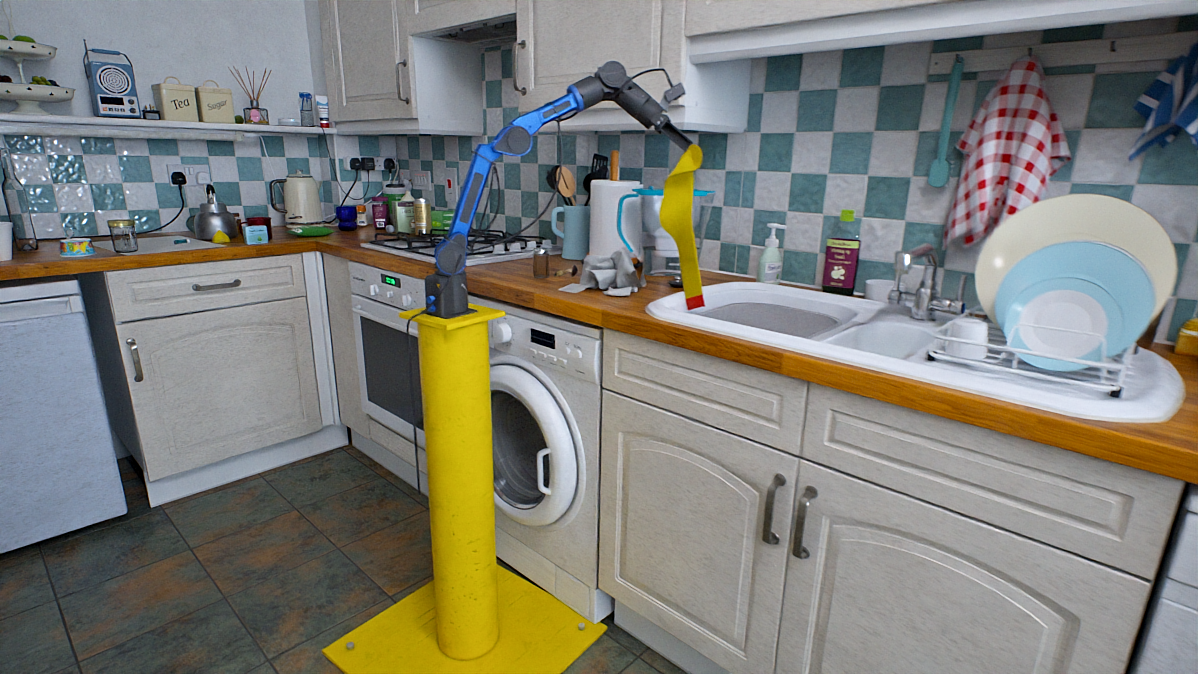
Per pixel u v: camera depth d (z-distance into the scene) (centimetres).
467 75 241.4
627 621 168.1
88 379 196.5
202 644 161.8
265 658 157.8
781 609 124.7
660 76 152.4
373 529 212.5
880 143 150.0
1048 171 123.4
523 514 172.7
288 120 264.3
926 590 103.1
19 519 191.2
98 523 212.7
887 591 107.8
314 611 174.1
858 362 104.5
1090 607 87.5
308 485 239.5
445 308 133.5
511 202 248.2
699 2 141.2
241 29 257.7
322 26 261.6
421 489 235.9
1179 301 119.0
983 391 92.4
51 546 200.0
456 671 153.1
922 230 147.4
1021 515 91.2
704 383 126.1
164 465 216.8
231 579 186.4
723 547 131.0
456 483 142.5
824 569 116.2
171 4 239.3
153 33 237.2
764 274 166.5
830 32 125.4
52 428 192.5
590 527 161.6
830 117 156.8
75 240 196.5
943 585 101.0
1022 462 89.8
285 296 234.7
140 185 243.3
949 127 134.8
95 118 214.9
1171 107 108.7
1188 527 77.7
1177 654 81.3
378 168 291.2
